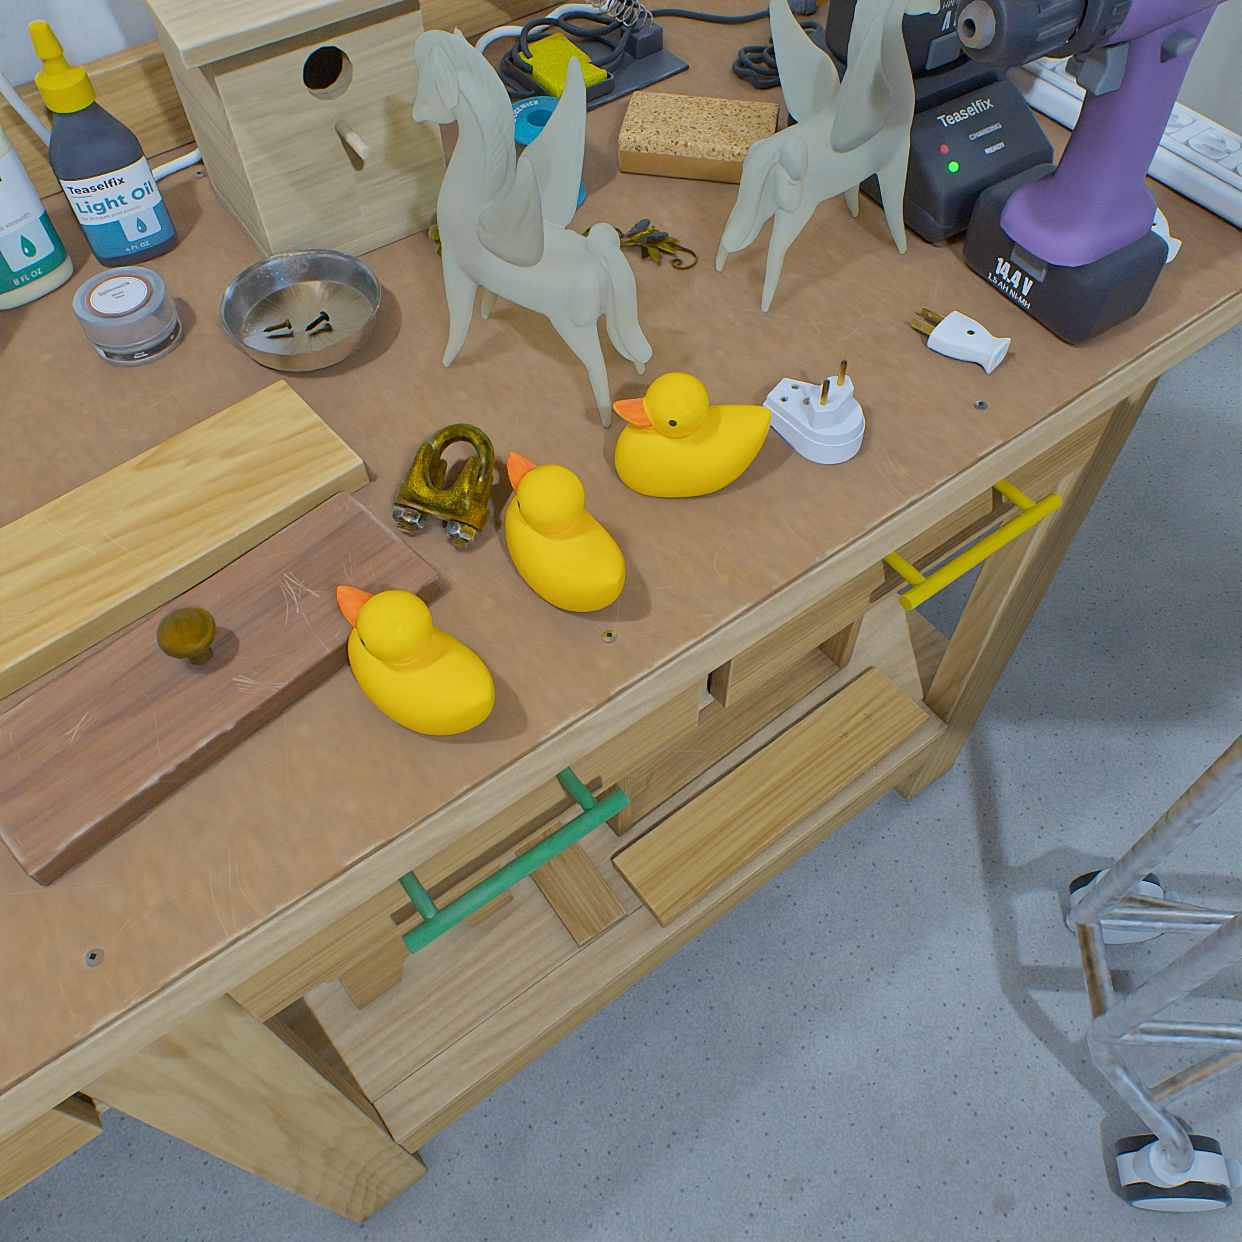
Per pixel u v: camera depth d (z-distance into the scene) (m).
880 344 0.691
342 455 0.615
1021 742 1.520
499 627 0.572
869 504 0.617
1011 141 0.732
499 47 0.893
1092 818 1.455
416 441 0.647
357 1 0.588
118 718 0.522
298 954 0.611
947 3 0.693
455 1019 1.096
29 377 0.679
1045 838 1.440
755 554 0.598
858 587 0.760
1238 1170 1.137
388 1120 1.044
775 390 0.638
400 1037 1.087
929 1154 1.228
